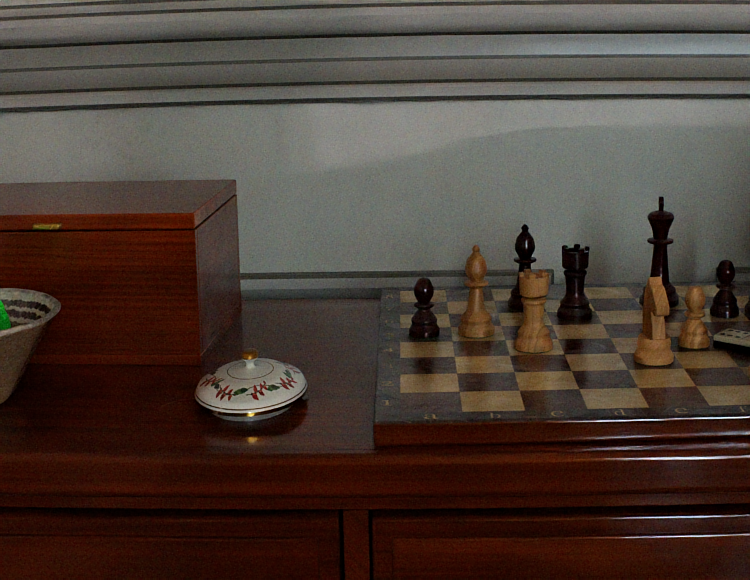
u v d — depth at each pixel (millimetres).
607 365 957
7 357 915
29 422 914
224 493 850
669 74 1233
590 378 928
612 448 840
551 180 1270
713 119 1251
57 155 1286
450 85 1244
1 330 894
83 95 1261
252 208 1288
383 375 948
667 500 870
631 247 1280
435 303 1148
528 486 839
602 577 870
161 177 1286
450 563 873
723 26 1208
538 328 994
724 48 1220
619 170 1265
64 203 1077
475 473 839
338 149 1273
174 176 1285
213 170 1282
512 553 869
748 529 862
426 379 936
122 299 1036
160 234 1022
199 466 846
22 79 1255
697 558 865
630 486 836
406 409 873
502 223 1281
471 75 1241
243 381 920
